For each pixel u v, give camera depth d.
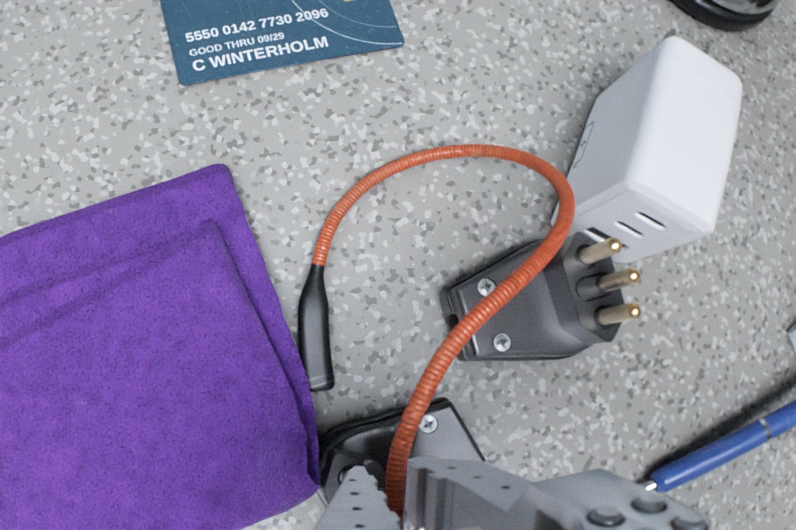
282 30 0.245
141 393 0.221
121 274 0.227
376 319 0.230
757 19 0.230
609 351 0.225
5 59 0.250
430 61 0.243
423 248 0.233
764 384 0.219
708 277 0.227
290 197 0.237
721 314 0.224
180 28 0.247
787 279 0.225
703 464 0.202
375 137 0.239
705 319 0.224
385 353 0.228
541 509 0.107
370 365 0.227
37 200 0.240
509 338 0.209
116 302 0.226
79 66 0.248
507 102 0.240
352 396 0.226
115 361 0.223
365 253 0.233
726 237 0.229
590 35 0.243
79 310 0.226
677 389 0.221
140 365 0.223
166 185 0.235
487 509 0.128
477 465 0.155
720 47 0.241
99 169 0.241
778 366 0.220
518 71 0.241
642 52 0.241
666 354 0.223
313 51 0.243
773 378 0.219
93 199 0.240
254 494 0.208
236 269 0.228
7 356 0.225
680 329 0.224
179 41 0.246
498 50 0.243
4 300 0.230
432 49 0.244
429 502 0.151
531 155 0.203
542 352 0.208
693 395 0.220
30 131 0.245
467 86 0.241
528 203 0.234
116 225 0.234
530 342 0.209
